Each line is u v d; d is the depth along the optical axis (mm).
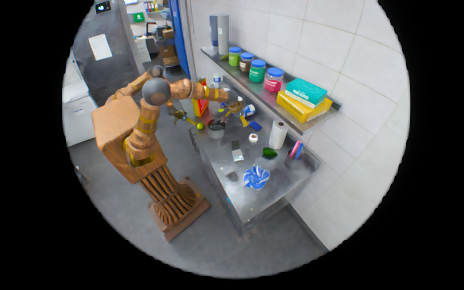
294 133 1186
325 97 771
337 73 751
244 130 1341
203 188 1781
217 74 1808
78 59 1583
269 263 1183
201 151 1526
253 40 1271
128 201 1587
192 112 1520
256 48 1271
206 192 1744
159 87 461
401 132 539
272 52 1123
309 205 1270
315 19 756
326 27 721
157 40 3618
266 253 1262
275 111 805
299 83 760
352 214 869
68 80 2079
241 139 1262
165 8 4404
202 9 1988
